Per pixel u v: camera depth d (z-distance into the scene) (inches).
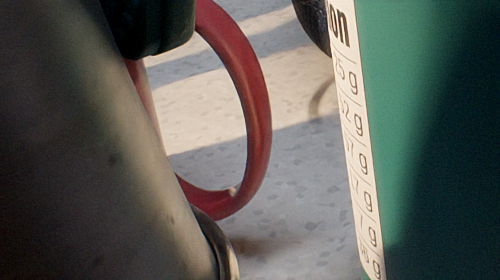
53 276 4.17
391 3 6.29
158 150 5.23
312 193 10.81
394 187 7.16
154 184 4.96
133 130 4.83
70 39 4.29
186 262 5.16
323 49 13.37
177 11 5.09
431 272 7.35
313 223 10.20
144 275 4.70
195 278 5.24
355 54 6.86
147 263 4.73
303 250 9.71
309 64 14.59
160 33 5.11
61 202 4.18
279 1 17.79
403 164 6.96
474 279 7.21
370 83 6.83
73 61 4.29
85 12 4.49
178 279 5.02
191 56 15.49
